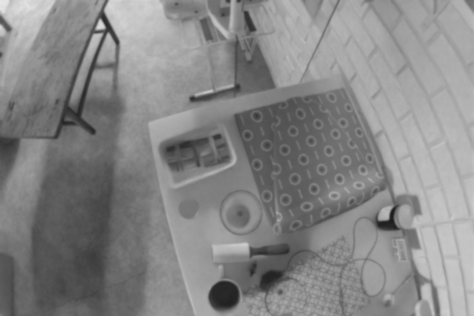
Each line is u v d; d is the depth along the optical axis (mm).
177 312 1232
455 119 461
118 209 1378
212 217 703
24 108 1058
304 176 748
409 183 683
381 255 699
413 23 499
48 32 1224
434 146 555
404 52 573
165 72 1676
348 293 656
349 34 781
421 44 502
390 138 732
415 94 576
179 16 734
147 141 1518
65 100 1090
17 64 1635
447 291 536
